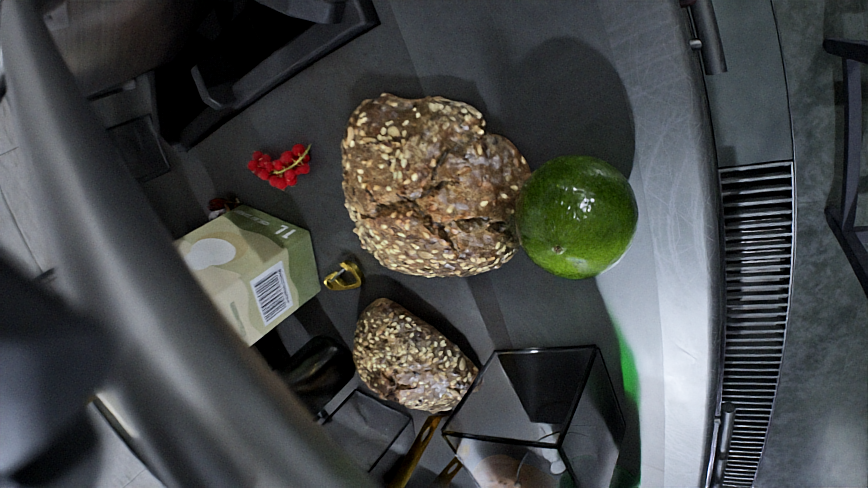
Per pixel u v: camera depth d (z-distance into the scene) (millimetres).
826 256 708
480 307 262
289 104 266
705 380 194
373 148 205
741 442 1065
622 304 203
